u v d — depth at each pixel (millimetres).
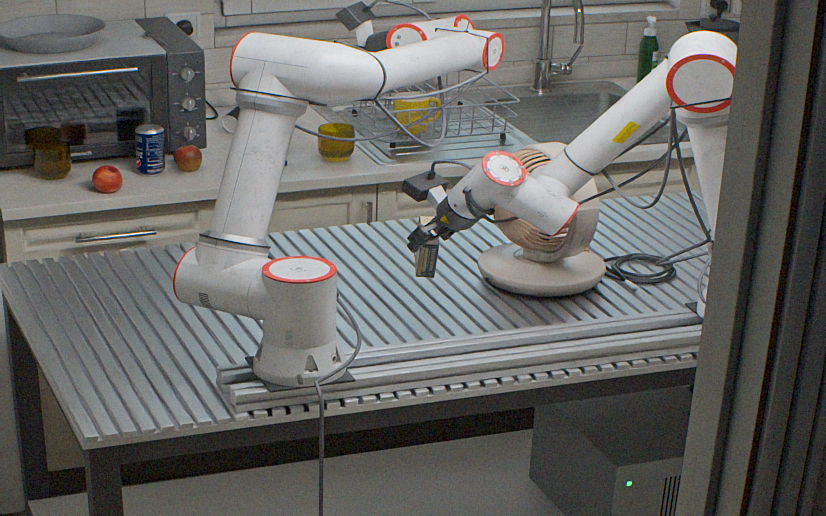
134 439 2914
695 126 2857
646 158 4075
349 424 3042
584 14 4172
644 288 3447
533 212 3046
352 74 2831
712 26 4352
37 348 3195
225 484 3883
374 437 4448
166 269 3510
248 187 2919
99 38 3945
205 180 3847
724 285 1712
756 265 1670
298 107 2901
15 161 3871
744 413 1749
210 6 4190
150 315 3310
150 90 3872
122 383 3056
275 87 2873
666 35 4595
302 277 2873
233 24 4323
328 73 2829
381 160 3963
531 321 3298
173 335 3234
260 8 4297
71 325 3269
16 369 3622
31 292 3405
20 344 3591
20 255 3802
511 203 3045
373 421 3054
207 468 4354
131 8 4135
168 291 3410
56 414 4064
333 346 2965
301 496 3839
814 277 1637
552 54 4533
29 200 3737
